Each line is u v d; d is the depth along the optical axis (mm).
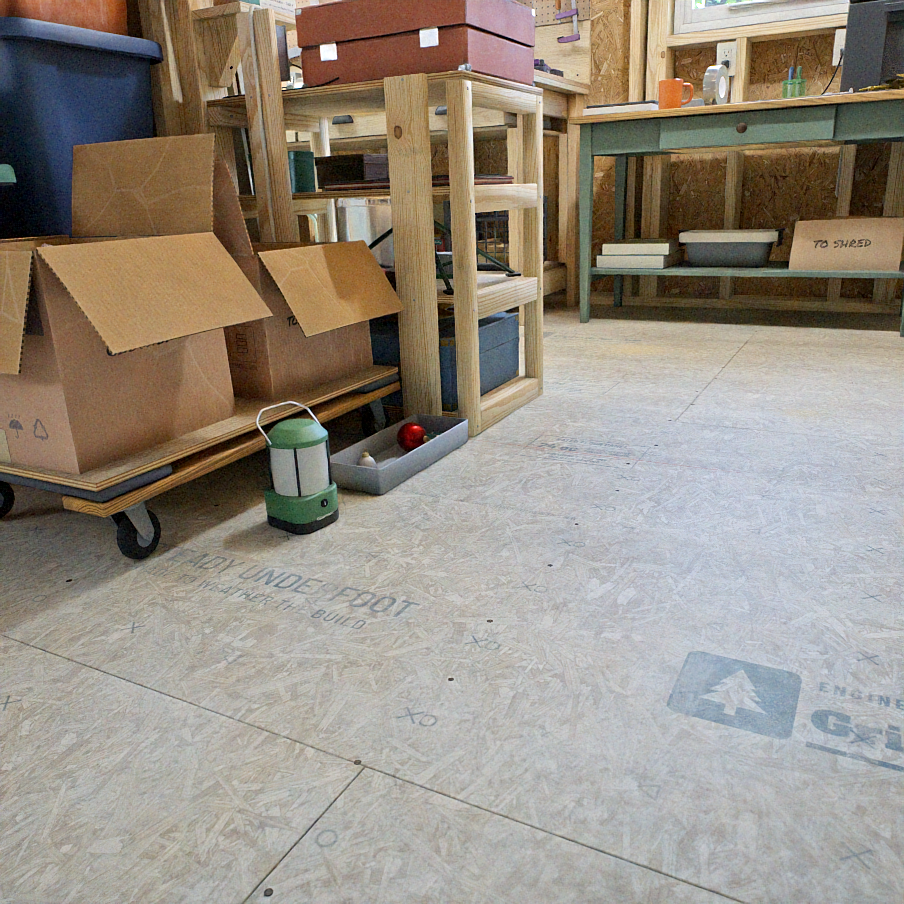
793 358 2313
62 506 1398
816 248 2686
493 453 1587
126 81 1690
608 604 999
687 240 2904
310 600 1039
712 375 2150
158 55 1720
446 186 1556
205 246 1224
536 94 1778
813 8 2868
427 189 1555
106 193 1357
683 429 1692
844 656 871
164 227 1306
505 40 1637
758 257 2834
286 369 1454
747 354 2390
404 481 1453
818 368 2181
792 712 783
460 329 1634
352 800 693
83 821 681
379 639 941
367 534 1233
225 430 1266
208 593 1068
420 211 1576
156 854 644
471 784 706
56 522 1329
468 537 1208
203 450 1269
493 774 717
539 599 1018
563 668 870
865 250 2621
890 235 2578
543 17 3244
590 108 2910
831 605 976
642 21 3127
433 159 3836
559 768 721
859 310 3035
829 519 1220
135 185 1325
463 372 1660
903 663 855
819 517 1229
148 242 1140
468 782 708
